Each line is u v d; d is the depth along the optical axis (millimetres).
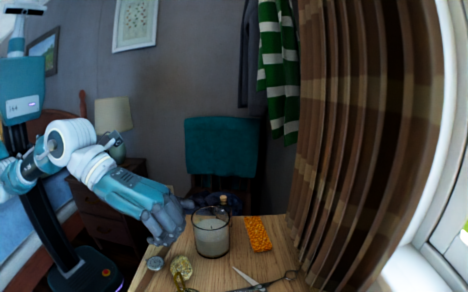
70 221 812
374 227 104
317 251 202
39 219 434
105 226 875
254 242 367
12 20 607
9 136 321
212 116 1060
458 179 98
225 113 1109
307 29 222
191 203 283
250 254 349
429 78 82
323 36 179
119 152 950
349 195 144
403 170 115
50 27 842
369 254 142
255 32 696
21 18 204
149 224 197
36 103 358
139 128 1128
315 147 238
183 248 359
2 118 248
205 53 1005
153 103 1084
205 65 1026
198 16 934
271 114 533
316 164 225
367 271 140
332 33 158
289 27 417
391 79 108
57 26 833
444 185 116
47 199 497
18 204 449
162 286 255
